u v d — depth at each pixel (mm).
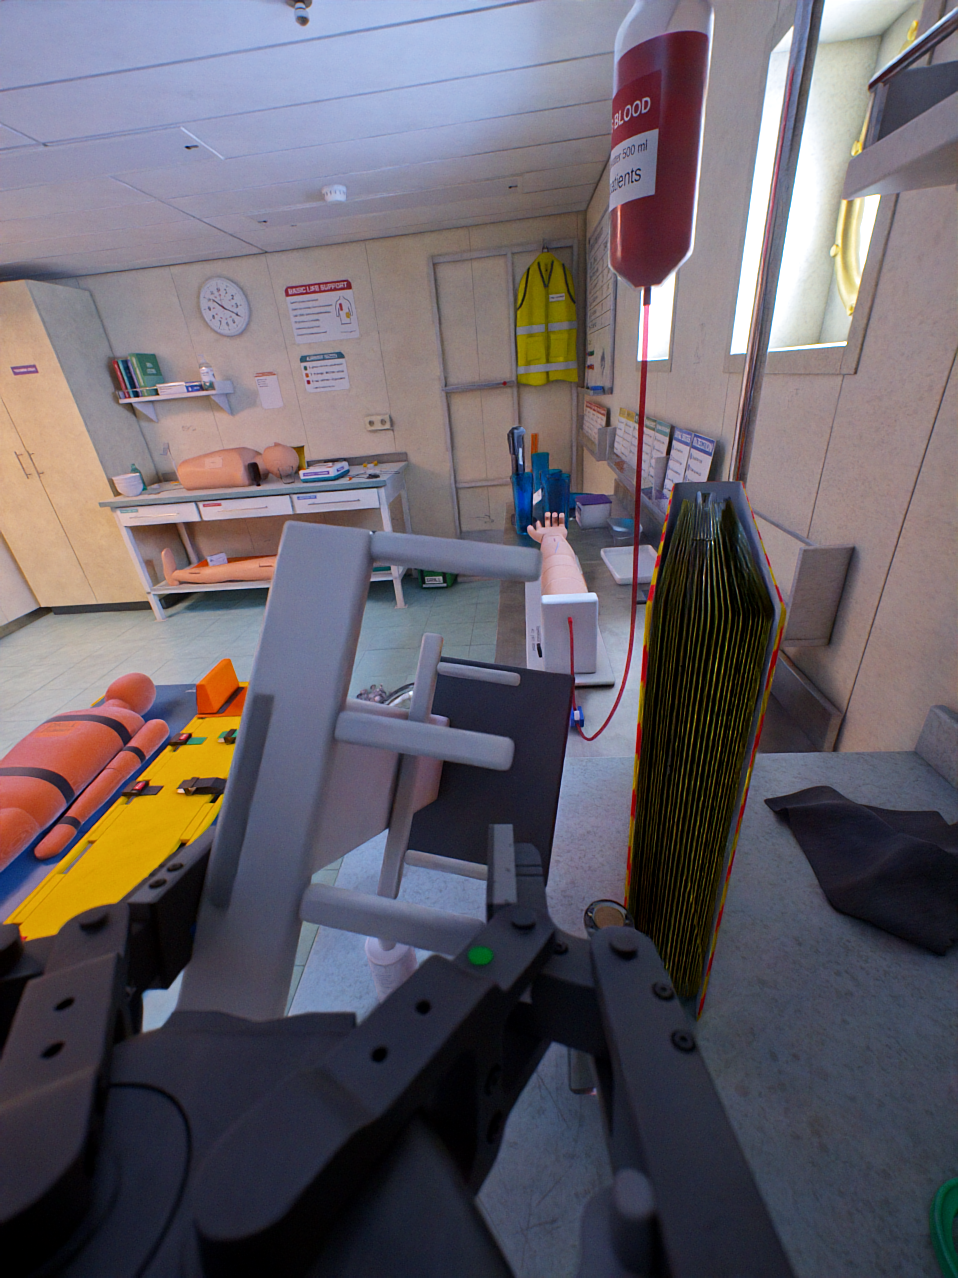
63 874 1605
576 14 1284
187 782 1879
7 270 2982
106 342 3383
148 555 3660
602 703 914
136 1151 66
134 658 3117
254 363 3401
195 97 1468
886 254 607
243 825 132
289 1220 53
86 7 1113
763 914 425
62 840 1744
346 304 3205
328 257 3103
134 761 2061
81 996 83
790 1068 334
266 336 3322
